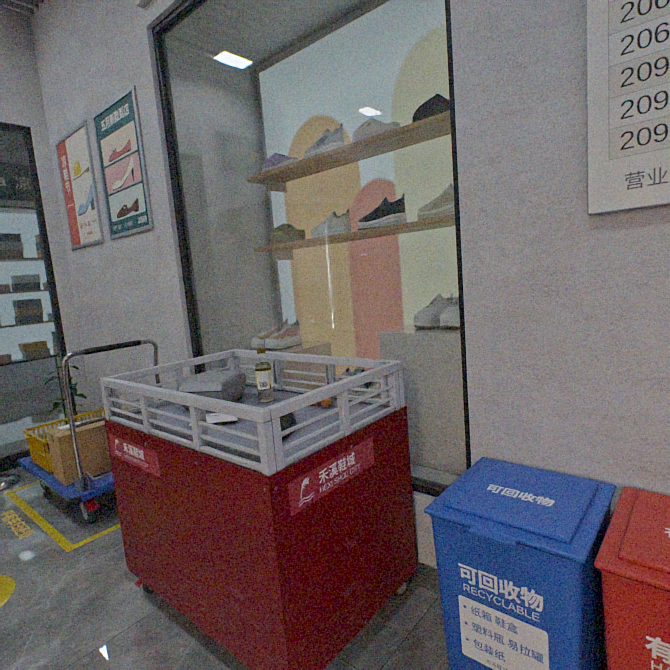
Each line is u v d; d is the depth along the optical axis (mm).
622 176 1018
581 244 1119
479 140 1243
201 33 2308
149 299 2602
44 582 1820
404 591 1574
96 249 2968
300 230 2481
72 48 2755
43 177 3184
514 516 980
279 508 1053
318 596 1165
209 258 2511
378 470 1362
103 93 2587
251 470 1072
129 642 1470
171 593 1465
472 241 1299
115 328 2962
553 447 1238
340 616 1236
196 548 1305
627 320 1080
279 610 1077
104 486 2230
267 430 1027
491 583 990
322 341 2616
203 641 1449
